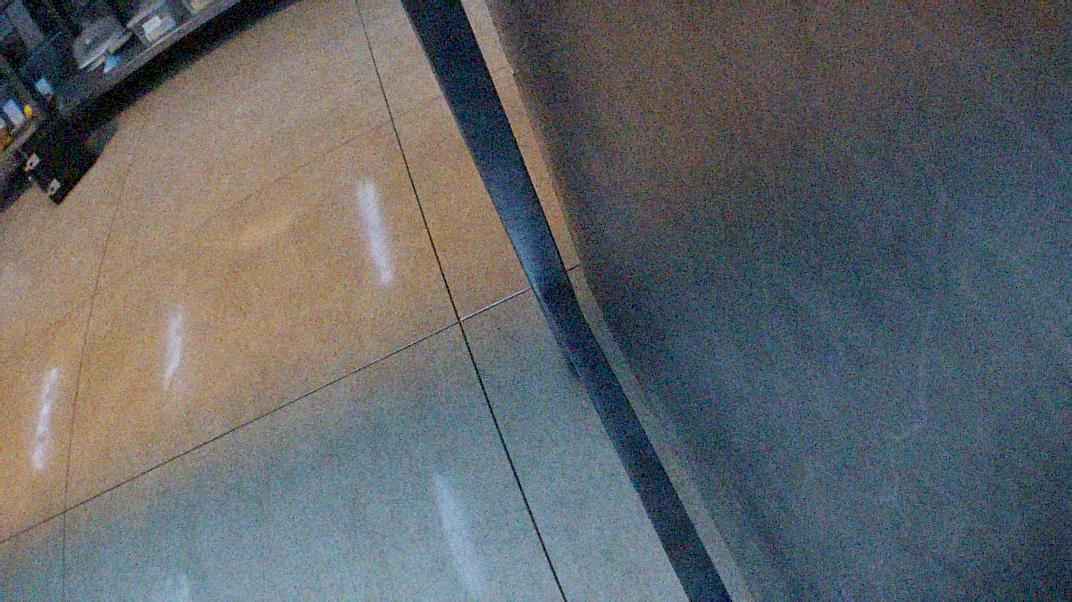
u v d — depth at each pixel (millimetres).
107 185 1706
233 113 1653
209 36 2295
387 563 726
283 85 1651
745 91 133
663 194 241
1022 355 74
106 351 1162
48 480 979
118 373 1102
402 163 1218
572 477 738
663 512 496
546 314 698
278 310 1062
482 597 672
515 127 1186
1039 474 76
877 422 137
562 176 498
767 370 210
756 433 261
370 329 972
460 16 429
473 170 1139
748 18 114
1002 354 80
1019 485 83
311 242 1150
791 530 265
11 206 2089
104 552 836
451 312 947
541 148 560
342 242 1122
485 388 849
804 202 131
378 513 773
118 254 1395
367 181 1216
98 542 852
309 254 1130
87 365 1157
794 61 106
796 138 121
